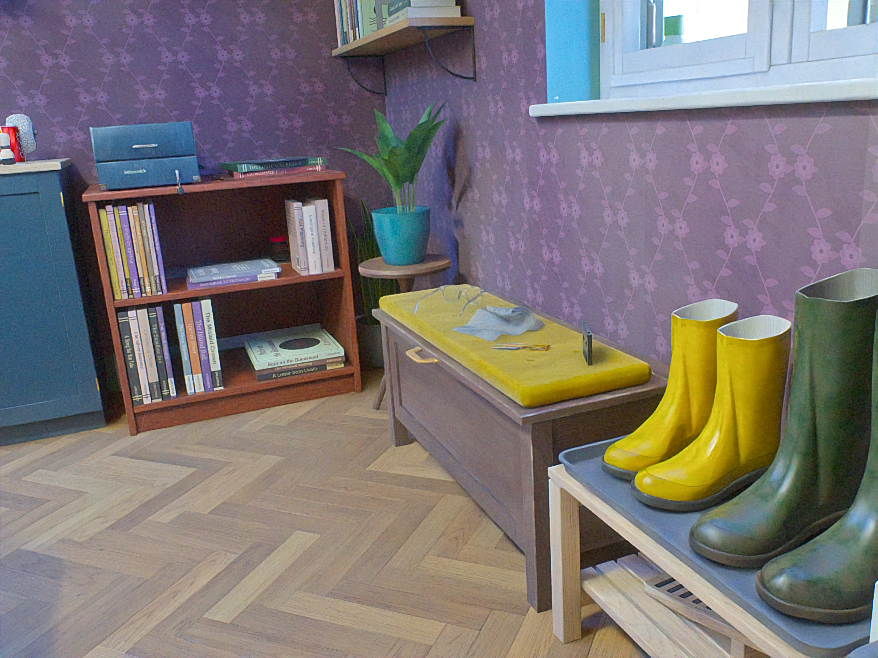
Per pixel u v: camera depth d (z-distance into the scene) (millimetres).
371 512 1933
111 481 2203
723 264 1426
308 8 2941
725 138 1371
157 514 1993
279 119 2992
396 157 2271
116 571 1743
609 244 1768
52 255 2394
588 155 1793
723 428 1201
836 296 1096
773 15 1425
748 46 1487
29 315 2415
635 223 1662
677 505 1172
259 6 2874
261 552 1783
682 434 1322
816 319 1017
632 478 1270
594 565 1649
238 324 3103
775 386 1190
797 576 921
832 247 1192
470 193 2468
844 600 907
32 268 2389
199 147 2905
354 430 2455
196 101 2866
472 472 1764
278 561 1741
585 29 1926
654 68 1759
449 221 2675
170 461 2311
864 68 1267
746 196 1345
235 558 1765
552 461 1433
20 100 2654
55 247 2393
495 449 1613
